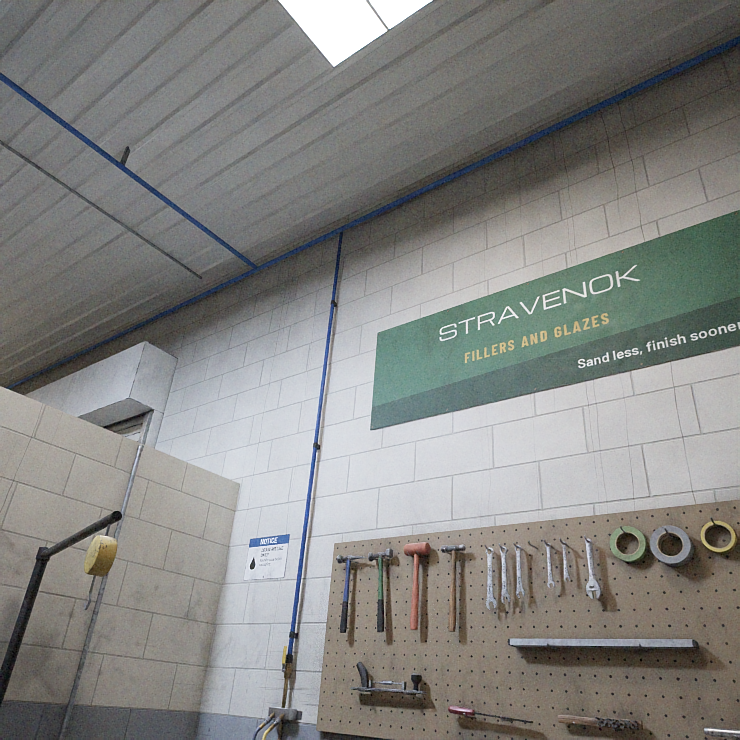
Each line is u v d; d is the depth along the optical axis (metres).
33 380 6.389
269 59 3.180
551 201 3.072
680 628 1.923
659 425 2.263
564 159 3.143
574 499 2.336
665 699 1.867
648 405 2.320
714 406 2.174
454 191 3.566
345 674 2.580
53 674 2.530
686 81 2.883
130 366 4.465
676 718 1.830
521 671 2.156
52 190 4.147
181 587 3.111
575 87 3.191
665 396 2.296
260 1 2.919
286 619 2.937
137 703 2.783
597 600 2.106
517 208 3.195
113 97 3.445
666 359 2.350
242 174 3.893
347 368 3.461
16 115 3.617
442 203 3.585
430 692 2.323
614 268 2.670
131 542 2.952
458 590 2.435
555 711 2.036
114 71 3.310
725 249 2.399
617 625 2.035
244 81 3.305
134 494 3.027
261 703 2.812
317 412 3.394
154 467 3.155
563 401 2.545
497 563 2.385
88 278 4.981
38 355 6.227
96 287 5.120
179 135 3.658
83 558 2.746
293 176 3.876
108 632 2.756
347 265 3.891
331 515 3.052
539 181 3.183
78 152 3.826
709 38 2.911
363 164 3.738
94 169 3.950
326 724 2.532
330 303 3.825
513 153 3.399
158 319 5.214
